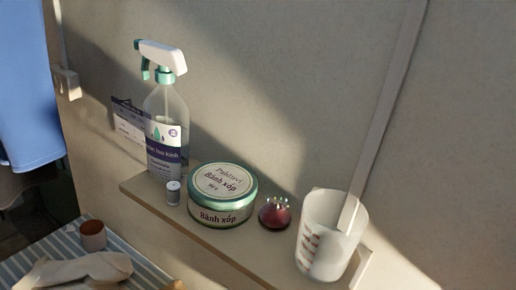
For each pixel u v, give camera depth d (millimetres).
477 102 413
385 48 453
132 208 1065
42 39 622
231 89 638
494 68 388
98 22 794
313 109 553
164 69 574
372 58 468
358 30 464
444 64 419
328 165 579
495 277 484
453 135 445
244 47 584
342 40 482
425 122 461
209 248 576
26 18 588
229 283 909
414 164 492
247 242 581
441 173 474
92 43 841
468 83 411
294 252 573
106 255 975
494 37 376
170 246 1019
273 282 519
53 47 965
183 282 1063
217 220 588
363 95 496
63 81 930
